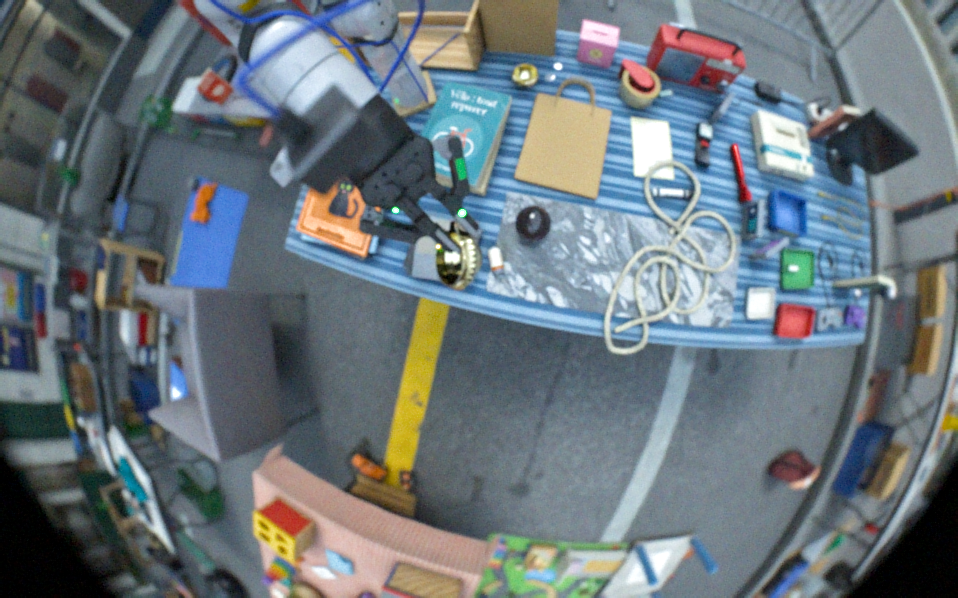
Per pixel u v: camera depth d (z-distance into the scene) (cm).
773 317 48.6
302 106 20.8
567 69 73.6
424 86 71.9
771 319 48.6
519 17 64.0
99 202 161.3
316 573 38.3
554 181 64.7
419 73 67.7
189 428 61.3
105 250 112.1
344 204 67.2
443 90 68.8
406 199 27.4
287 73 19.5
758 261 53.3
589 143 66.0
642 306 55.0
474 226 31.6
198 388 64.0
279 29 18.3
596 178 63.5
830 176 53.5
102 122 153.2
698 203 59.7
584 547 83.1
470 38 65.2
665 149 64.2
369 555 42.4
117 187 199.2
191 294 74.5
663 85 68.8
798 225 52.3
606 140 65.6
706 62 57.1
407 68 56.3
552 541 87.6
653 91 63.0
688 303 54.2
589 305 57.8
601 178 64.7
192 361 67.3
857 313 39.0
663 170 62.9
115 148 176.8
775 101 61.5
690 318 53.2
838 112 43.4
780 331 44.8
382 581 38.2
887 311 65.9
